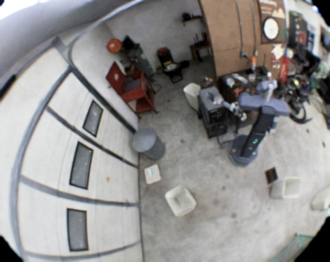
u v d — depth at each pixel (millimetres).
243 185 1468
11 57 340
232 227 1138
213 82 2951
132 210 1696
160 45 3529
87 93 1604
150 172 2221
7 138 422
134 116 3089
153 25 2959
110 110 2052
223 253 881
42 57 871
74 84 1368
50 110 952
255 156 1435
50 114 945
